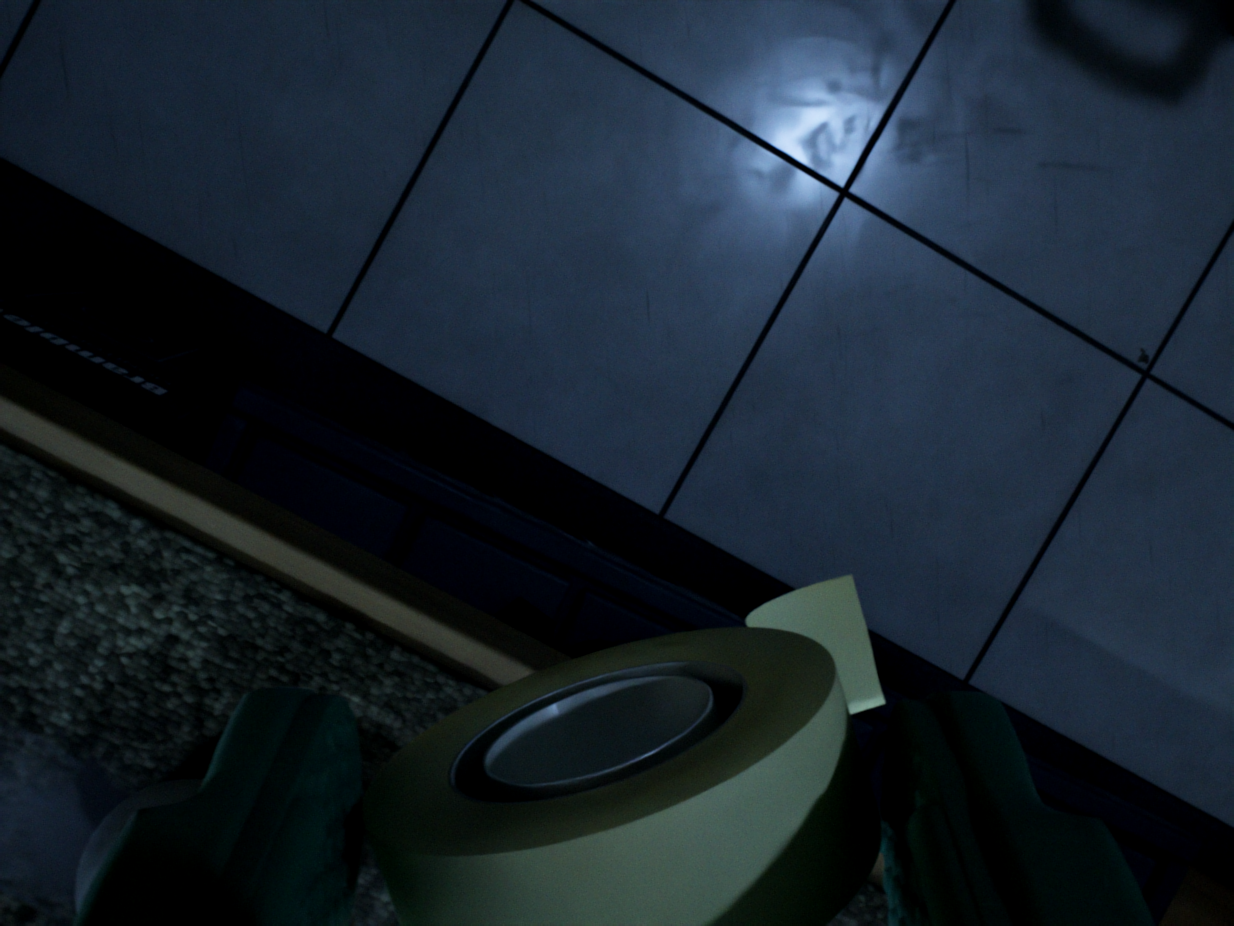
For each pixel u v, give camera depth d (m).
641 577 0.753
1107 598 1.183
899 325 1.131
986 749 0.133
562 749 0.166
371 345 1.087
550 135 1.081
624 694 0.167
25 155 1.040
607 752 0.168
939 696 0.143
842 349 1.129
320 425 0.723
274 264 1.071
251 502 0.323
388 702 0.309
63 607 0.298
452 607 0.330
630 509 1.123
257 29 1.046
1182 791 1.215
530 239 1.090
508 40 1.068
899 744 0.144
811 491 1.142
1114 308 1.149
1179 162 1.139
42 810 0.303
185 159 1.053
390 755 0.311
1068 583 1.177
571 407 1.111
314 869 0.133
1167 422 1.168
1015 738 0.136
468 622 0.324
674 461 1.126
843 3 1.092
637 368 1.113
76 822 0.304
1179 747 1.209
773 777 0.132
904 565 1.159
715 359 1.118
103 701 0.302
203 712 0.305
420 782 0.153
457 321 1.092
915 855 0.123
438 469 1.014
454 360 1.096
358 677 0.308
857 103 1.103
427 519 0.736
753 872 0.131
